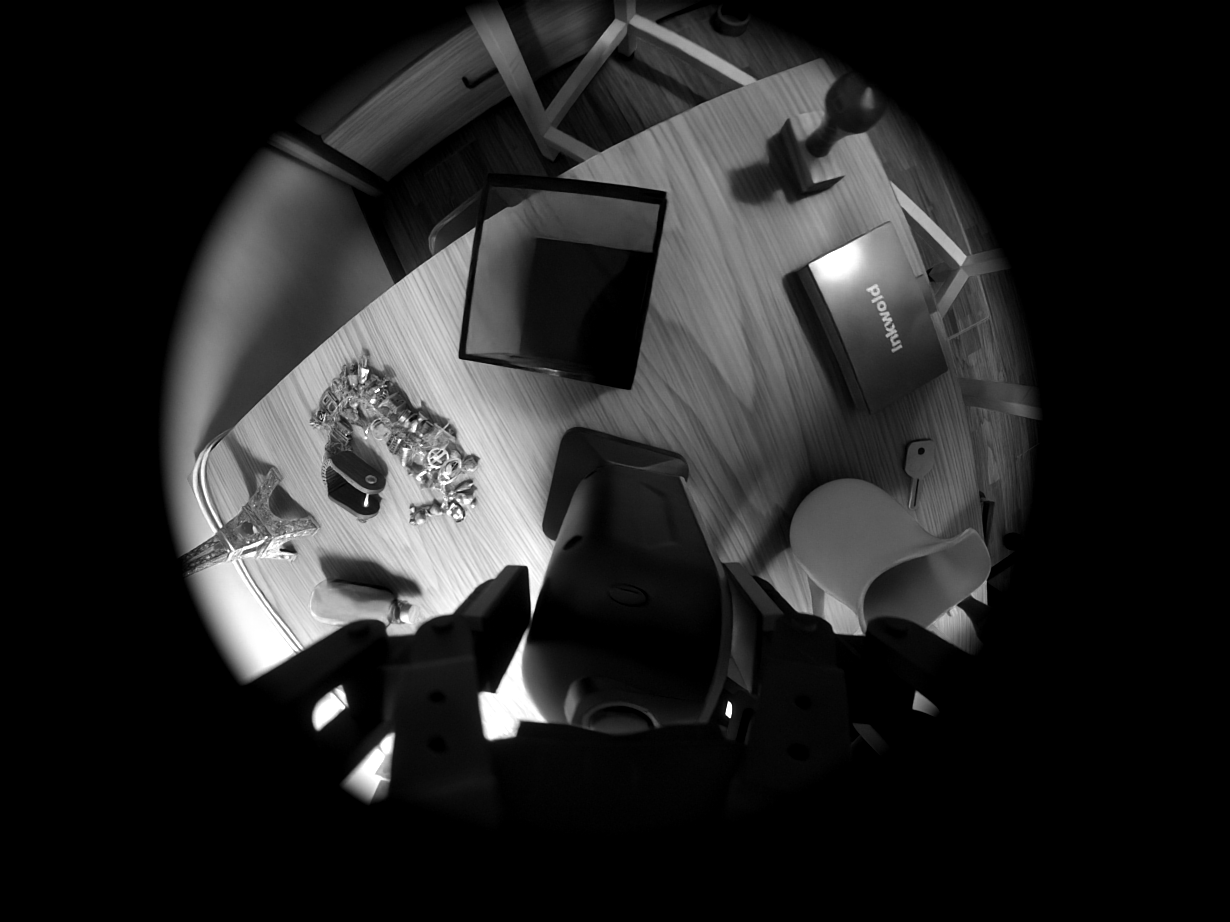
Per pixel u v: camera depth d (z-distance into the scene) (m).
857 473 0.209
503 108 0.828
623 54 0.746
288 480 0.265
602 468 0.167
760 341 0.200
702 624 0.084
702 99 0.770
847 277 0.170
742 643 0.081
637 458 0.209
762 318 0.197
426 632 0.067
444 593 0.267
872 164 0.168
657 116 0.795
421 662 0.057
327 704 0.336
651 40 0.653
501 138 0.848
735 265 0.192
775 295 0.193
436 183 0.893
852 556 0.150
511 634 0.092
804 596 0.232
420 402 0.233
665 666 0.080
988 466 0.875
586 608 0.088
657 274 0.199
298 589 0.295
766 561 0.229
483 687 0.073
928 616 0.137
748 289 0.194
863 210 0.175
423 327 0.221
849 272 0.169
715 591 0.091
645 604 0.087
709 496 0.224
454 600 0.268
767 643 0.069
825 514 0.177
